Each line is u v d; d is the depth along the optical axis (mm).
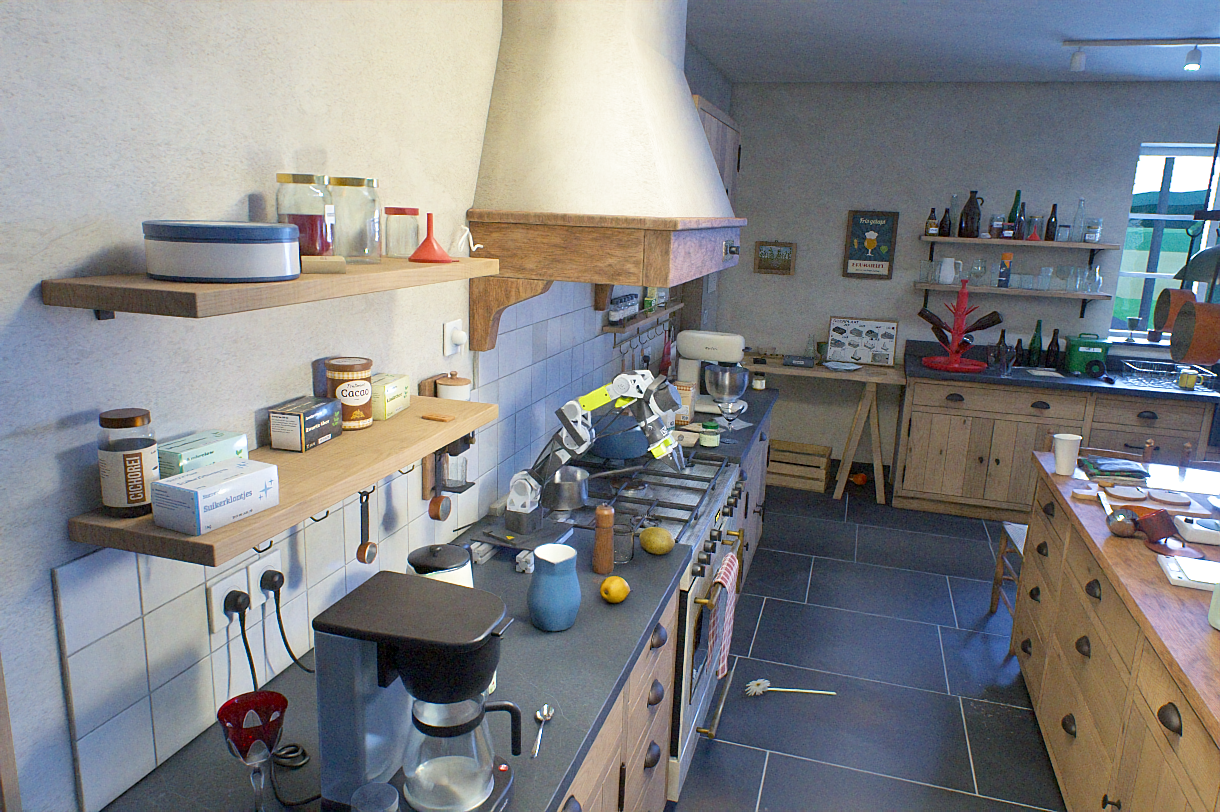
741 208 5834
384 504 1906
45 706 1138
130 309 1033
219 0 1306
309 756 1363
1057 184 5250
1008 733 3053
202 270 1095
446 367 2149
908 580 4315
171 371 1288
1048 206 5289
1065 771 2569
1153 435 4841
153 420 1265
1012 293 5222
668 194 2129
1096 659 2386
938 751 2934
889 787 2738
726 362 3803
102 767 1226
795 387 5978
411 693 1167
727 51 4591
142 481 1145
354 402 1610
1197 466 3227
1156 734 1906
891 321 5628
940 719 3122
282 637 1533
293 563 1608
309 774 1328
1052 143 5213
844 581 4274
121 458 1125
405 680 1159
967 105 5305
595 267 2108
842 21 3782
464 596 1240
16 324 1045
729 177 3988
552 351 2848
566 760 1386
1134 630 2112
